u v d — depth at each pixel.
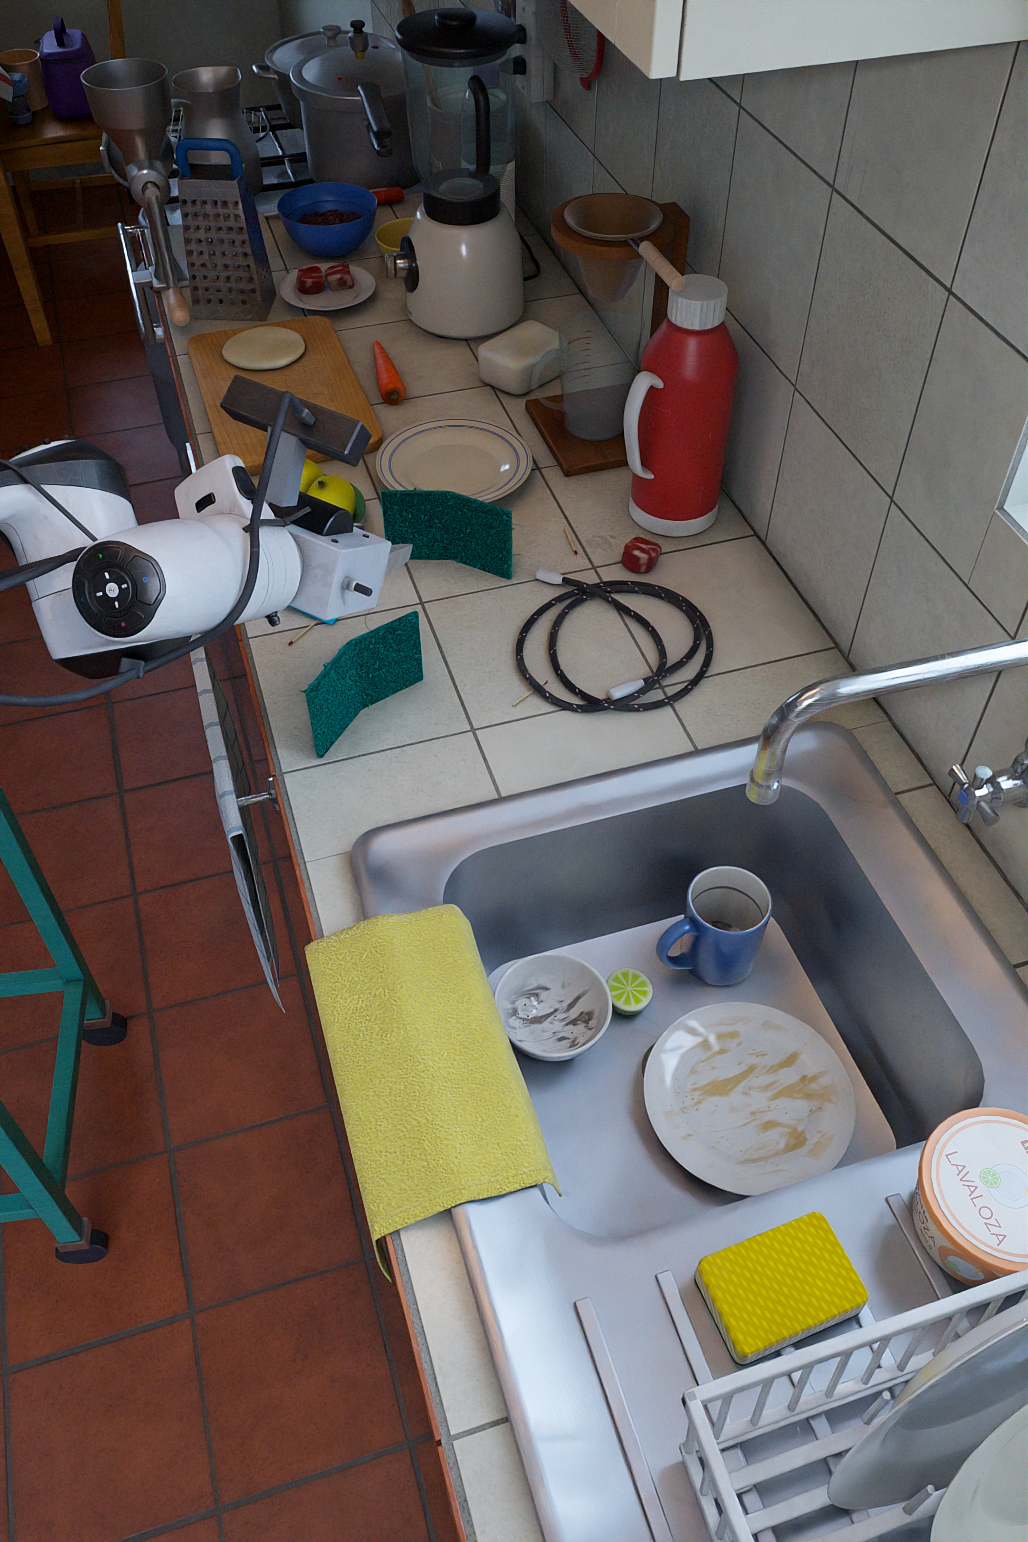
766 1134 1.085
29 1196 1.553
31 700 0.840
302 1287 1.721
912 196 0.989
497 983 1.190
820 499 1.248
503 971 1.198
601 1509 0.755
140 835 2.259
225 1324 1.688
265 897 1.300
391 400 1.578
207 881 2.190
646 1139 1.088
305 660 1.267
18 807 2.303
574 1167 1.069
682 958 1.185
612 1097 1.115
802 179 1.142
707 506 1.386
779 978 1.198
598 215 1.380
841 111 1.057
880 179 1.025
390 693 1.228
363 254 1.865
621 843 1.154
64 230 3.889
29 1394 1.628
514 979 1.154
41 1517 1.534
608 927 1.223
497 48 1.439
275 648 1.279
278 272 1.825
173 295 1.690
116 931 2.118
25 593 2.713
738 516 1.432
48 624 0.938
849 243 1.092
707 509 1.390
